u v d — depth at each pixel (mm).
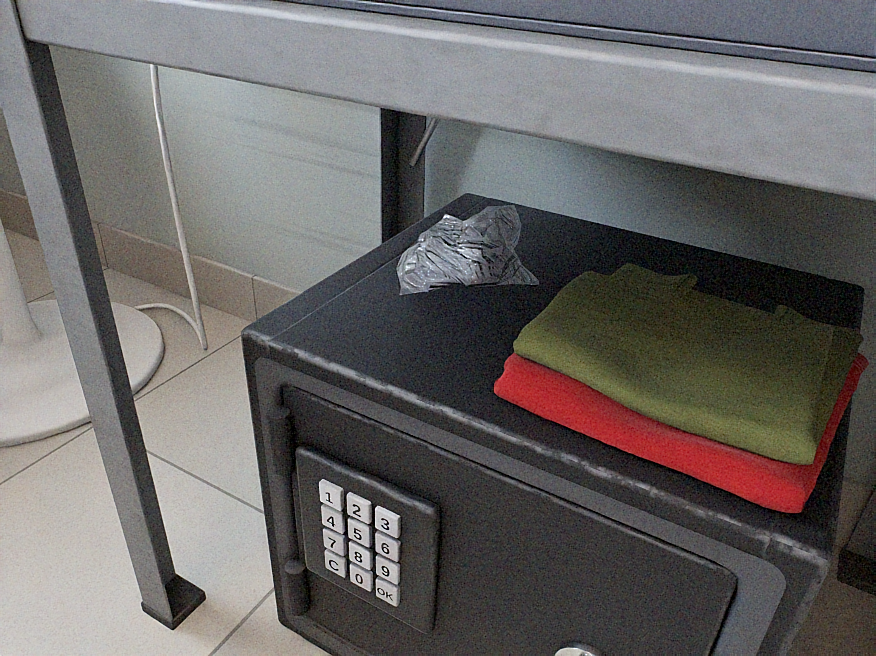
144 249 1079
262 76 283
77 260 412
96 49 327
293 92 809
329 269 905
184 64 302
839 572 657
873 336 602
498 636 449
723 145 205
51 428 790
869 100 182
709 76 199
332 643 562
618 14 225
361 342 436
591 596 389
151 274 1099
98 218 1124
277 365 439
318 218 876
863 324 602
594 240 584
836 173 194
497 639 451
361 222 842
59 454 770
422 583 449
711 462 330
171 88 908
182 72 886
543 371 385
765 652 340
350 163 811
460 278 516
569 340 388
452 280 513
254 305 1001
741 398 357
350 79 262
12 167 1188
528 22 241
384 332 448
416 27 242
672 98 207
